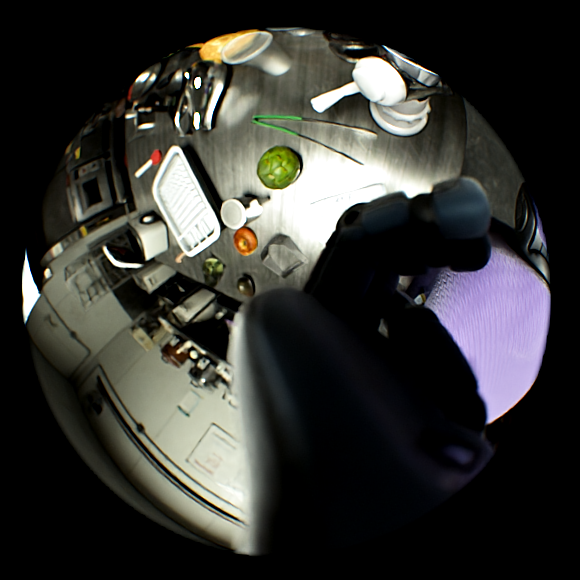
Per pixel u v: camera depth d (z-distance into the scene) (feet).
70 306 4.428
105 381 5.402
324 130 0.887
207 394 6.394
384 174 0.913
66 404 2.342
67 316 4.265
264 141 1.095
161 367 6.917
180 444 4.529
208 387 5.475
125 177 5.318
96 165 2.703
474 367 0.446
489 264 0.324
